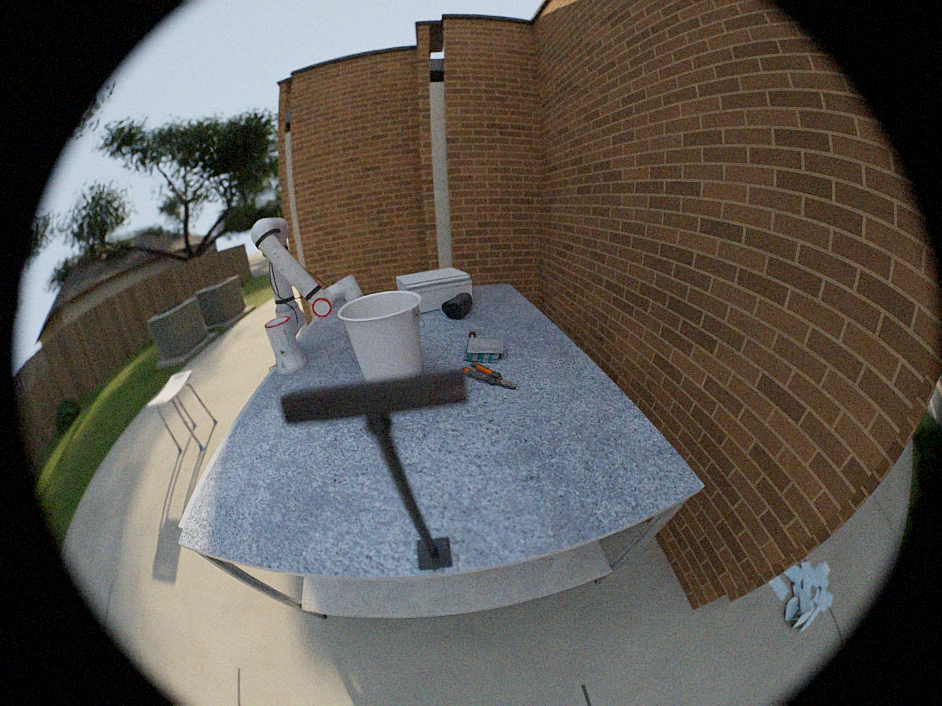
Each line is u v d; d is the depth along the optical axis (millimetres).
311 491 522
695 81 424
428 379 224
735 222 561
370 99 1797
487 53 1342
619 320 1349
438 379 226
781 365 483
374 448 654
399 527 467
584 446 639
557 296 2124
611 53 701
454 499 529
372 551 415
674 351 969
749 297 579
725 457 695
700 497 792
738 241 572
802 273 370
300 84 1487
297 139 1841
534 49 1333
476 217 2116
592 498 508
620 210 1153
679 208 786
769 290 498
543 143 1791
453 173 1902
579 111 1190
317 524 450
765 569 384
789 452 432
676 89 524
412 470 597
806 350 392
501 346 1035
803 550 336
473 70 1430
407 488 292
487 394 845
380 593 737
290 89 1589
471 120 1683
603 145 1110
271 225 772
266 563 343
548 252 2165
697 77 404
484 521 482
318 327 1402
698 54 325
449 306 1359
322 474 569
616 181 1114
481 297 1698
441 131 1774
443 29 1170
